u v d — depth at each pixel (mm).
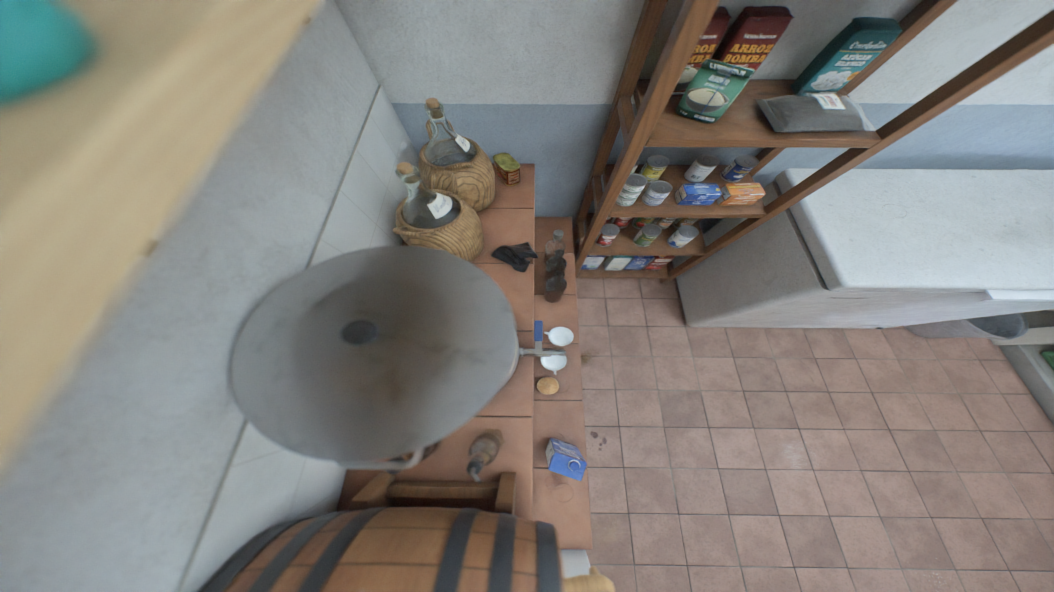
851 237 822
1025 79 715
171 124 105
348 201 615
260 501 422
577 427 985
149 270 301
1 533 219
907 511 1207
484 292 388
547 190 1179
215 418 367
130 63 104
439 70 707
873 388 1418
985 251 801
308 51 510
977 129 863
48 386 79
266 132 432
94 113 92
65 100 95
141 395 296
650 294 1640
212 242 361
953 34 621
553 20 603
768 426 1347
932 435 1329
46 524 239
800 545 1161
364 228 676
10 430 73
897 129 595
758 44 568
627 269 1565
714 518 1199
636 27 607
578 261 1338
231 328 385
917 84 730
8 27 86
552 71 707
